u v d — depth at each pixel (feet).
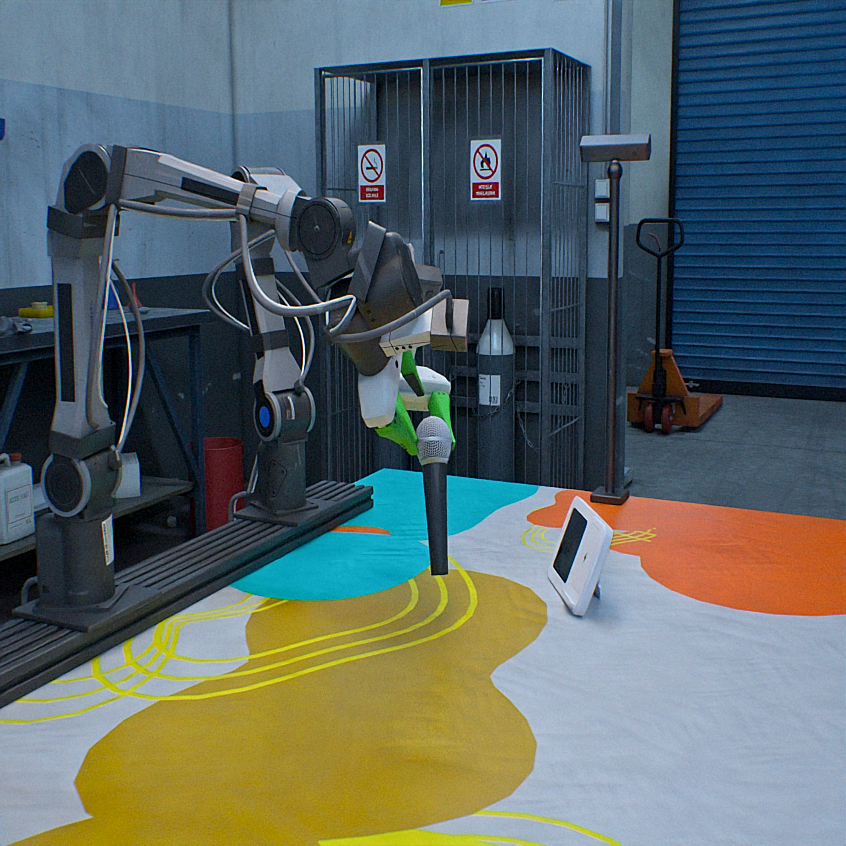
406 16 17.192
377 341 3.685
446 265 17.377
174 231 17.627
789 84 27.807
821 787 2.939
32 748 3.186
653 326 30.426
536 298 16.718
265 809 2.846
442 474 4.190
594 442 16.549
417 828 2.752
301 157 18.425
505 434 16.496
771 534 5.311
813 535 5.290
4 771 3.052
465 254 17.196
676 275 29.746
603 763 3.076
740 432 24.107
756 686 3.579
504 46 16.480
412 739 3.226
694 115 28.999
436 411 4.420
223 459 16.005
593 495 5.930
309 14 18.021
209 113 18.347
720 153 28.818
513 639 3.995
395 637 4.021
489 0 16.498
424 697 3.511
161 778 3.008
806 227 28.025
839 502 18.075
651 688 3.568
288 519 5.118
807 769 3.036
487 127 16.766
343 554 5.033
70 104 15.327
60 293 3.811
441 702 3.474
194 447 15.490
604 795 2.905
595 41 15.813
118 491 14.794
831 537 5.255
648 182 30.015
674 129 29.174
